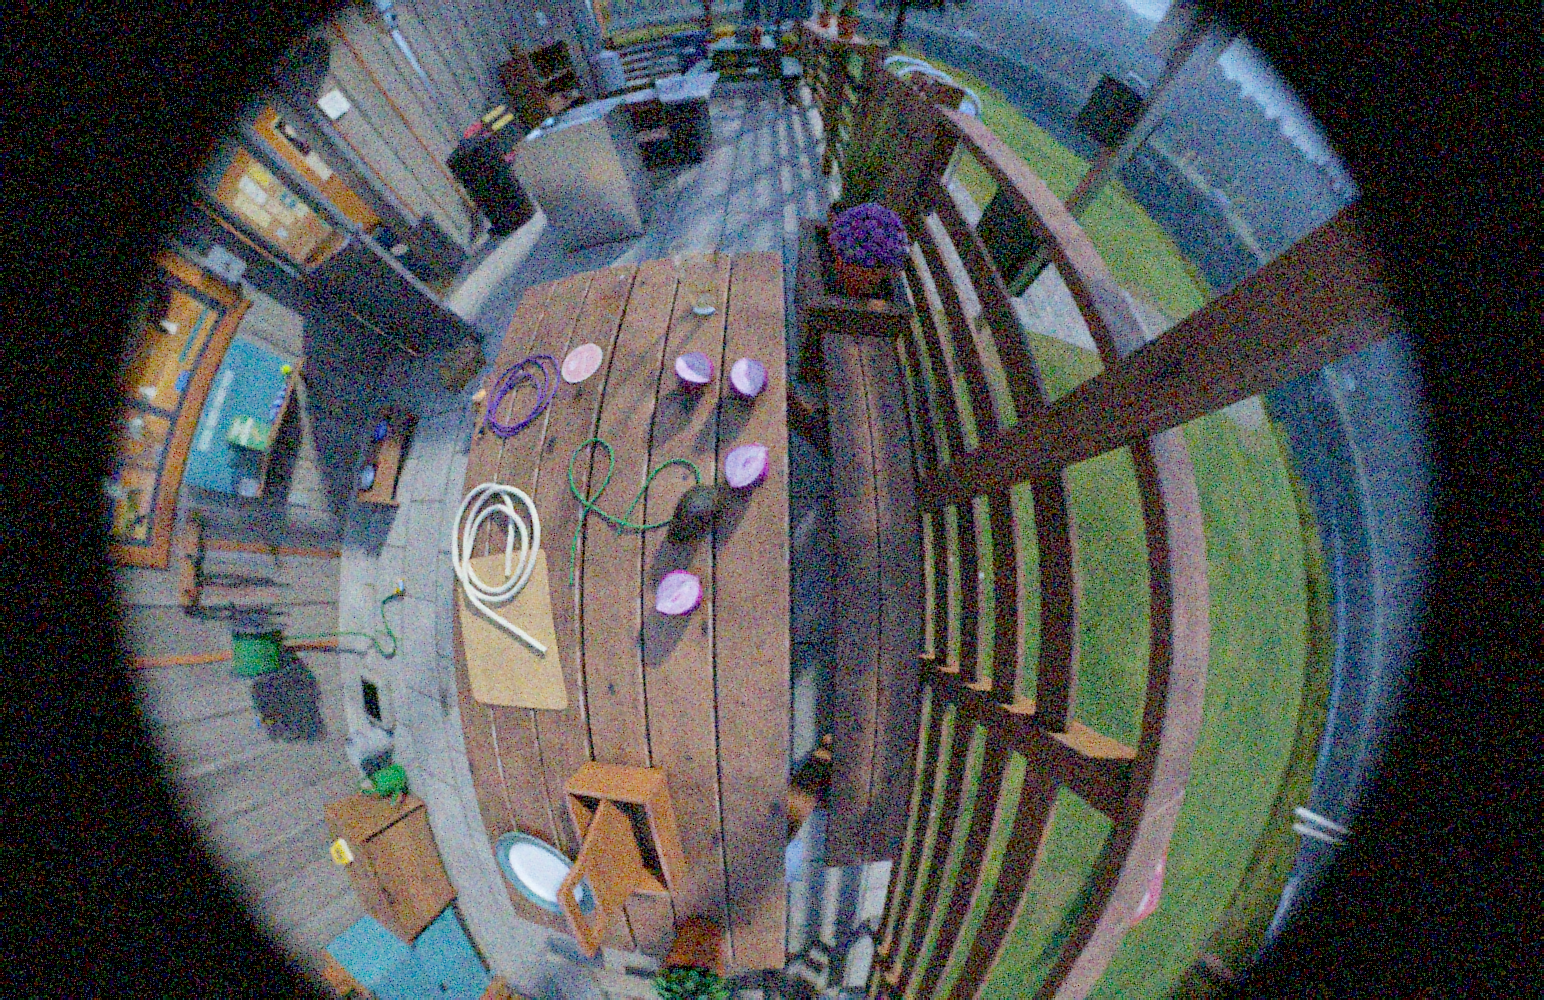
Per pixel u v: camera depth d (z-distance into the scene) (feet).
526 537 1.553
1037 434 1.303
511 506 1.589
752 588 1.544
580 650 1.491
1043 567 1.607
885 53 2.082
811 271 2.934
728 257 1.969
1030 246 2.599
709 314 1.853
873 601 2.509
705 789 1.330
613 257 5.079
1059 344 4.799
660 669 1.462
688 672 1.462
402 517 4.037
